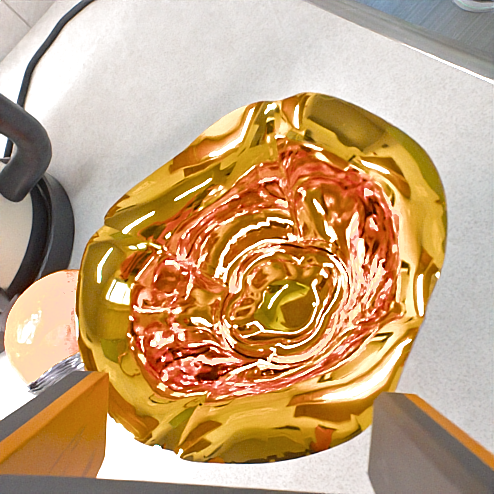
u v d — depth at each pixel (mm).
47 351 234
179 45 388
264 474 240
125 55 413
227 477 247
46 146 299
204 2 394
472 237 240
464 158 256
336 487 224
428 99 278
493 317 223
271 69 337
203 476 252
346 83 306
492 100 262
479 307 227
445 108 271
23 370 241
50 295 244
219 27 376
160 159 351
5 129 273
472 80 271
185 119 355
